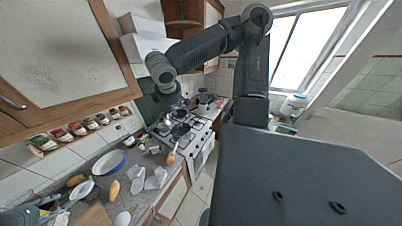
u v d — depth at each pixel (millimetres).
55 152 497
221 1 1165
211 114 1277
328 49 980
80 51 348
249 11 236
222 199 80
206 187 1270
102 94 430
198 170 1219
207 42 227
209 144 1104
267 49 247
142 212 492
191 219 1027
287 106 1172
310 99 1180
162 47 485
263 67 243
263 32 233
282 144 127
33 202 283
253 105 222
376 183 88
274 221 69
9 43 246
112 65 436
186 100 344
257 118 216
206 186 1280
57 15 291
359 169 99
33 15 261
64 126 545
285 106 1198
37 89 297
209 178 1361
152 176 627
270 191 84
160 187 574
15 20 244
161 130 951
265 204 77
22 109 280
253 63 240
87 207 512
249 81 238
